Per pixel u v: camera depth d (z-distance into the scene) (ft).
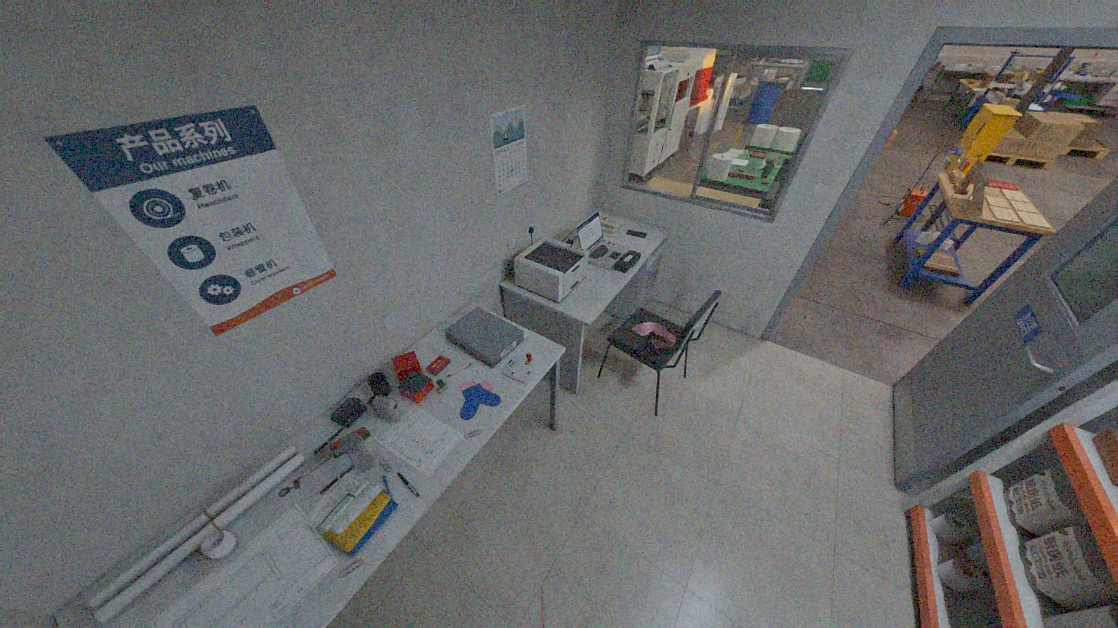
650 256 9.177
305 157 3.878
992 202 10.675
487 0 5.023
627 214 10.281
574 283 7.599
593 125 8.755
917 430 7.091
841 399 8.520
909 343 9.949
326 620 3.488
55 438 3.116
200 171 3.230
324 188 4.154
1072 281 6.221
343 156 4.197
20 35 2.319
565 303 7.350
